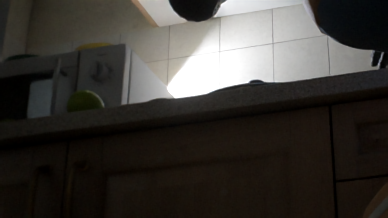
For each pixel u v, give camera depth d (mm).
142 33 2328
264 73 2166
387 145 1374
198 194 1413
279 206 1371
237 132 1449
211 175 1427
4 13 2347
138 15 2362
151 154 1472
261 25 2239
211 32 2270
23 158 1537
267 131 1435
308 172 1380
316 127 1415
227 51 2227
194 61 2239
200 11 1377
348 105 1419
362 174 1354
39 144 1543
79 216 1450
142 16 2356
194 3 1367
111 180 1476
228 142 1444
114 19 2377
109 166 1483
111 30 2361
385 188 921
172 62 2256
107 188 1471
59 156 1519
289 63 2161
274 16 2242
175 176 1445
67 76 1815
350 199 1339
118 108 1496
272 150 1417
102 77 1777
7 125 1541
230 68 2200
